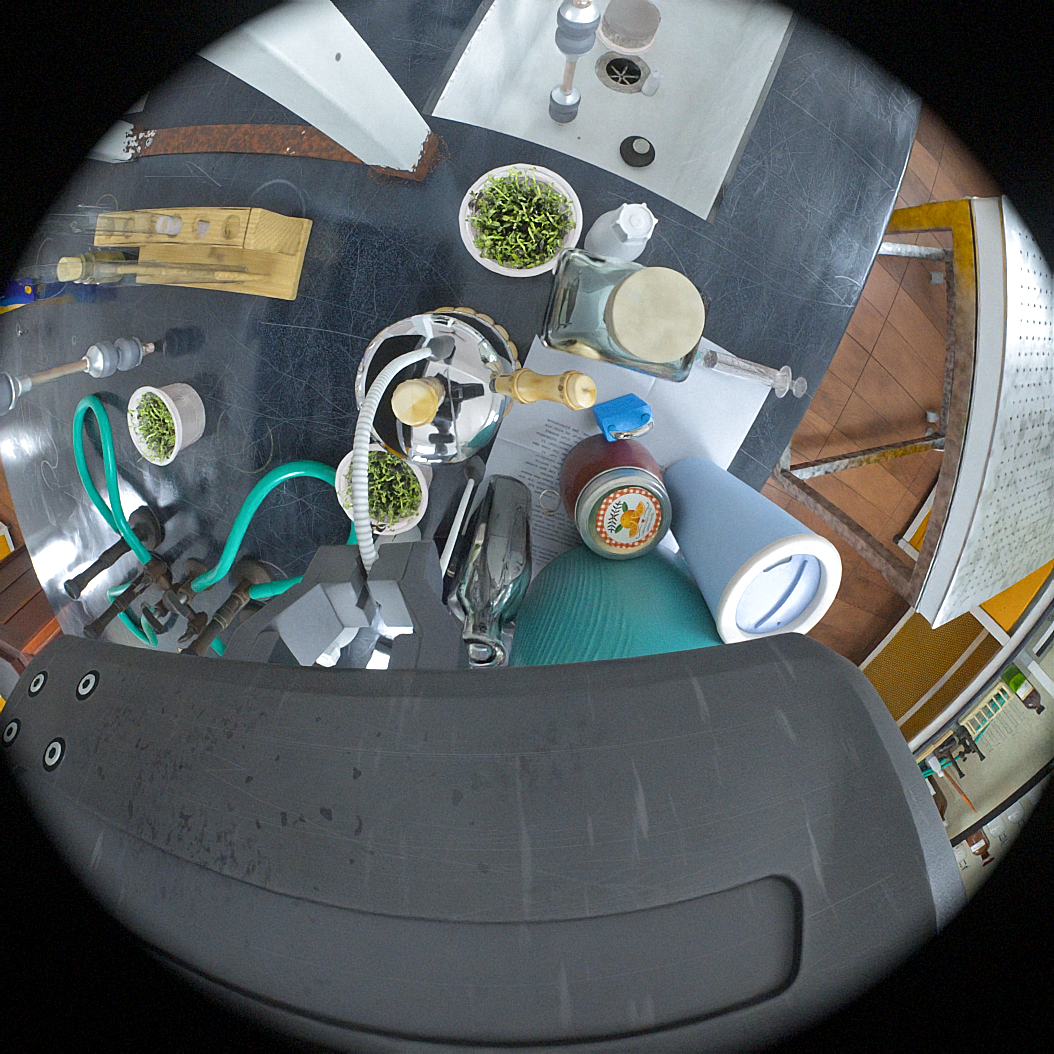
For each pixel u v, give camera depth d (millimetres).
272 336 281
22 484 332
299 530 377
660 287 103
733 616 210
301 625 86
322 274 259
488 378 214
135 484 345
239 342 280
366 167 217
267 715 51
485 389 216
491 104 286
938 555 490
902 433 1106
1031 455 332
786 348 287
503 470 347
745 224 238
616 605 253
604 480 266
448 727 51
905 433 1105
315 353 292
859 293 254
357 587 94
